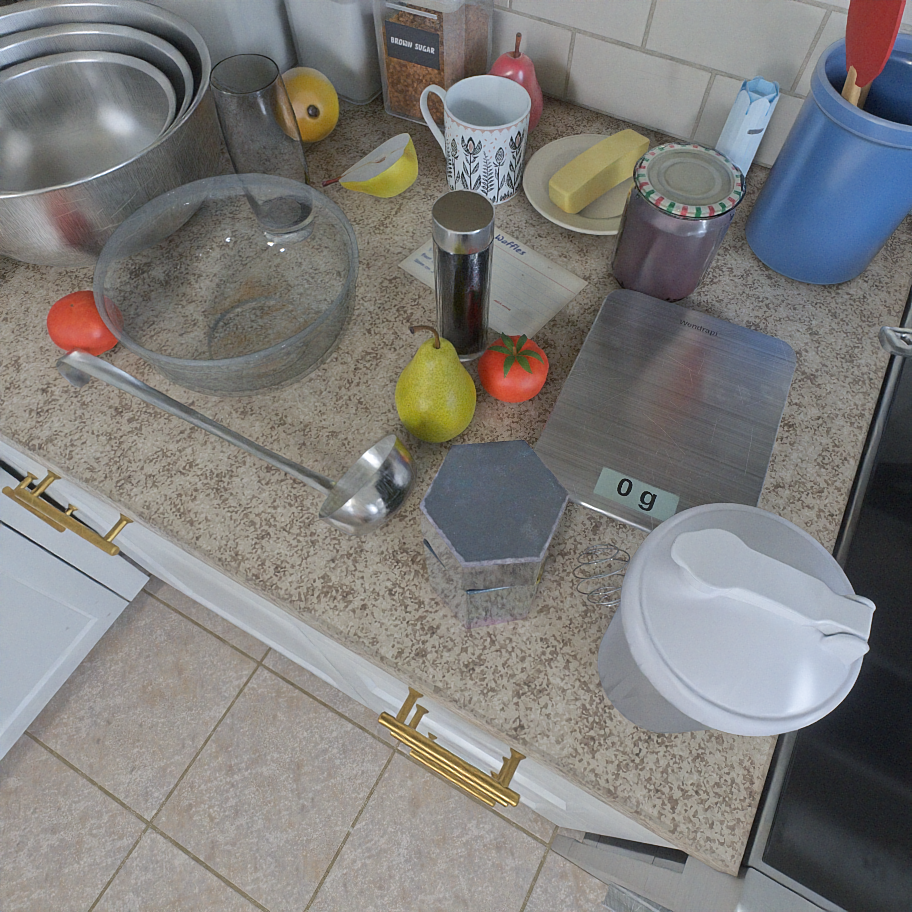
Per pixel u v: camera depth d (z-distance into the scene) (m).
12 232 0.516
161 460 0.516
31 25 0.614
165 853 1.165
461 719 0.542
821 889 0.375
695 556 0.276
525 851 1.165
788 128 0.643
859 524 0.486
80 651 1.198
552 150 0.675
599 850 0.767
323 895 1.134
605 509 0.475
